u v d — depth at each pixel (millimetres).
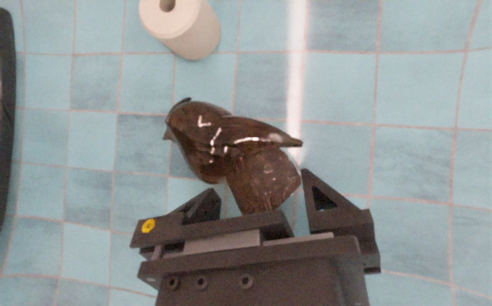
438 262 182
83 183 241
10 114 252
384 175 189
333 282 102
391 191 188
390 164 189
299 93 202
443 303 182
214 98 215
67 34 245
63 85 246
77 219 242
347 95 195
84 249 241
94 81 239
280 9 205
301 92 201
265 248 116
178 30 168
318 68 199
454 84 180
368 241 145
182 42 181
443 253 182
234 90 212
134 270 230
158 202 225
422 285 184
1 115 247
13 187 257
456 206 180
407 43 186
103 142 237
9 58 251
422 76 184
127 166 232
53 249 248
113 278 235
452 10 181
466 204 179
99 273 238
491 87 177
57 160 247
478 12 179
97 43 238
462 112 179
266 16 207
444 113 181
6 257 257
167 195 224
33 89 253
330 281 102
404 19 187
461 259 180
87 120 240
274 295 104
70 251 244
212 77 216
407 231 186
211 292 114
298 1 202
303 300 99
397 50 188
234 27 212
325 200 159
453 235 181
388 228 189
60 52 247
